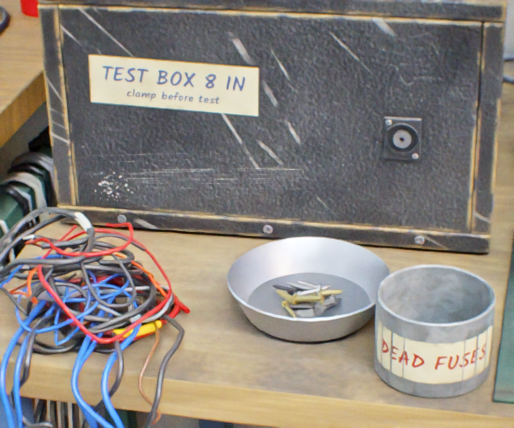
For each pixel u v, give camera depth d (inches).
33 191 47.41
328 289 35.16
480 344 30.86
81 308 34.37
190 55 35.71
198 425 63.12
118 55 36.15
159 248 38.06
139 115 36.93
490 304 31.50
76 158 38.04
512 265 36.36
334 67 35.03
